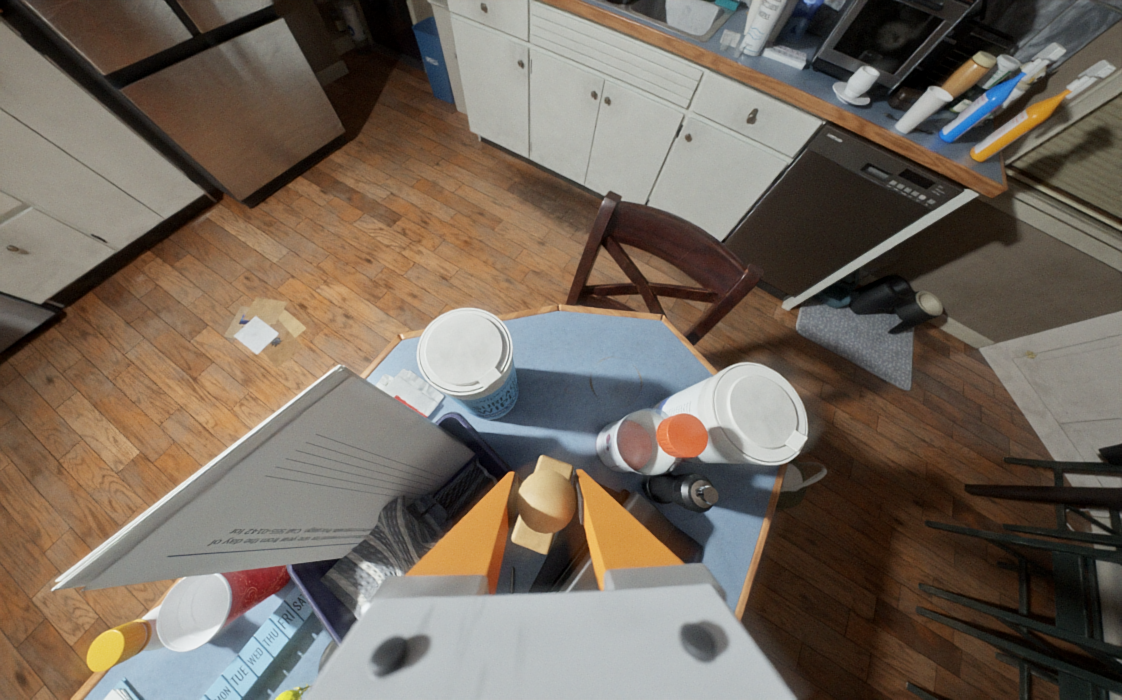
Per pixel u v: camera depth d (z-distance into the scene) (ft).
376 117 6.965
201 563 0.684
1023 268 4.545
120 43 3.400
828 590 4.023
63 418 4.031
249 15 4.259
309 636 1.189
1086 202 3.759
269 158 5.361
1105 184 3.496
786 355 5.391
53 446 3.889
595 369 1.736
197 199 5.420
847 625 3.878
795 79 3.324
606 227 1.983
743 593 1.374
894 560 4.229
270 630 1.130
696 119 4.090
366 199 5.971
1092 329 4.511
